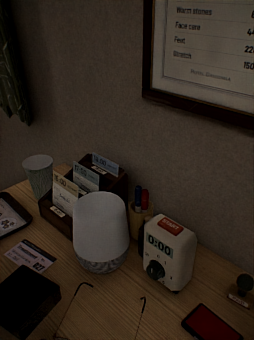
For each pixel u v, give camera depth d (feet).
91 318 1.790
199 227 2.230
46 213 2.438
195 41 1.621
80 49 2.374
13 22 2.914
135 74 2.070
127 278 2.023
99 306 1.854
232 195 1.902
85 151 2.935
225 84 1.598
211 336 1.646
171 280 1.837
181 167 2.112
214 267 2.093
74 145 3.038
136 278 2.022
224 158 1.833
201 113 1.756
